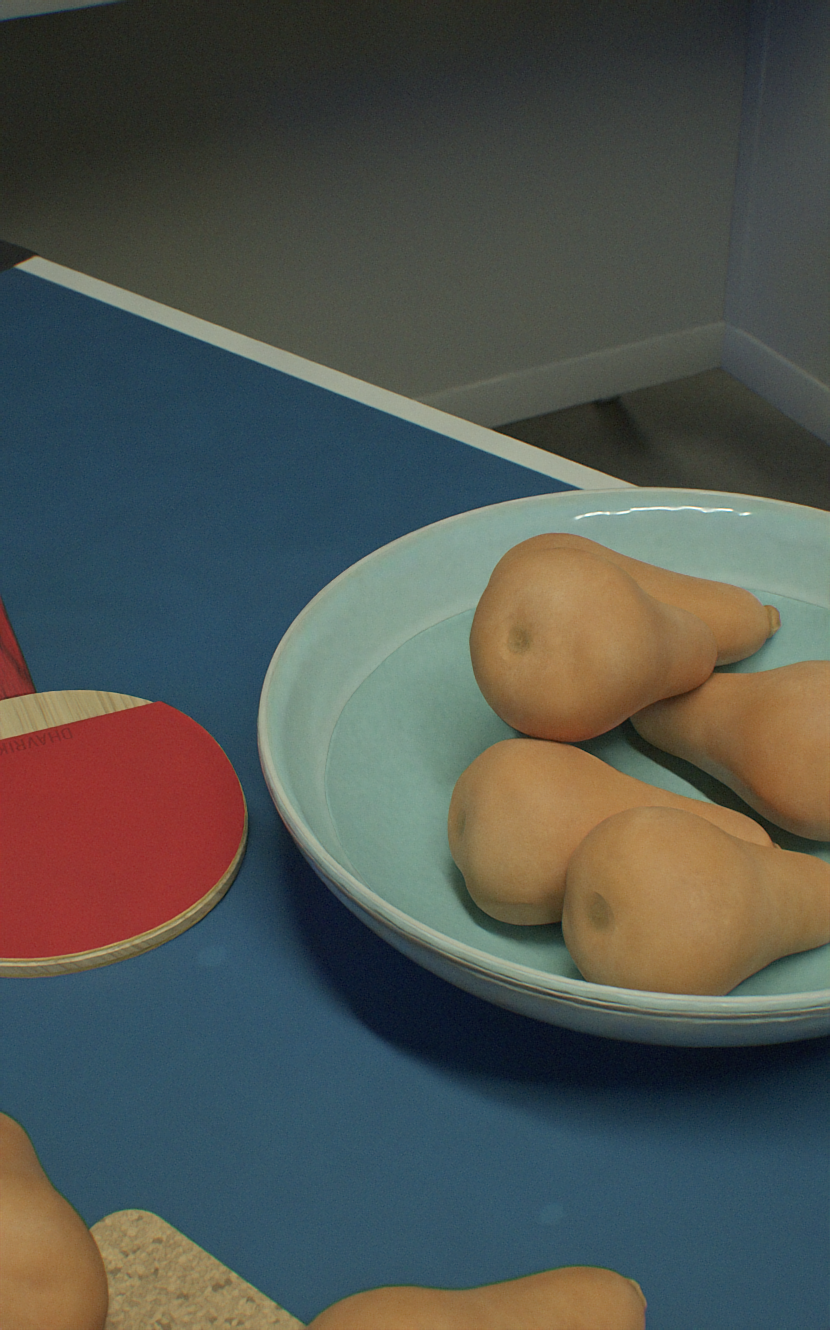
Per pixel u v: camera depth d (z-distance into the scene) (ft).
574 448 8.326
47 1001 2.275
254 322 6.592
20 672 2.716
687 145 7.022
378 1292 1.698
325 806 2.291
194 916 2.363
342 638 2.497
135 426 3.405
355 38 6.212
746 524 2.659
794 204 6.952
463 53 6.416
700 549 2.677
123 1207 2.030
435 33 6.331
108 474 3.270
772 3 6.752
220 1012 2.256
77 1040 2.224
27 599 2.967
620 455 8.271
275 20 6.058
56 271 3.940
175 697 2.756
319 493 3.206
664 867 2.016
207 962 2.323
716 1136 2.092
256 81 6.136
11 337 3.699
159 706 2.661
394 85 6.363
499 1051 2.198
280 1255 1.977
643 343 7.389
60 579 3.010
